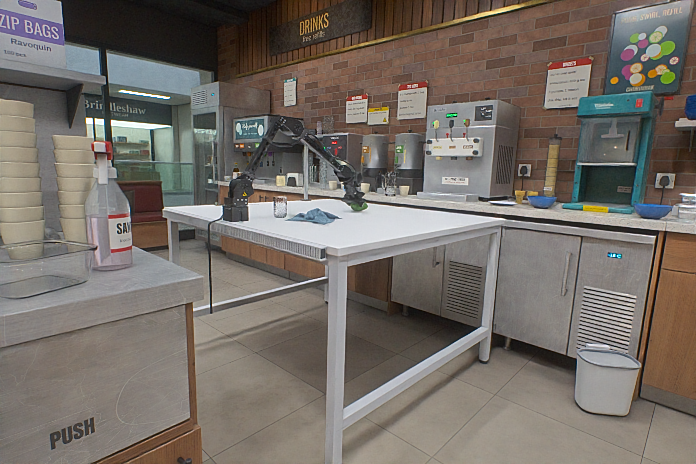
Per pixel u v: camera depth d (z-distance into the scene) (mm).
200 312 2370
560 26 2636
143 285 642
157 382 693
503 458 1517
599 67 2511
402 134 3102
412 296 2779
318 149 2022
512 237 2256
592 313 2022
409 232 1575
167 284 659
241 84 5248
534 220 2262
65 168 813
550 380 2099
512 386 2029
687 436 1679
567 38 2615
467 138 2550
